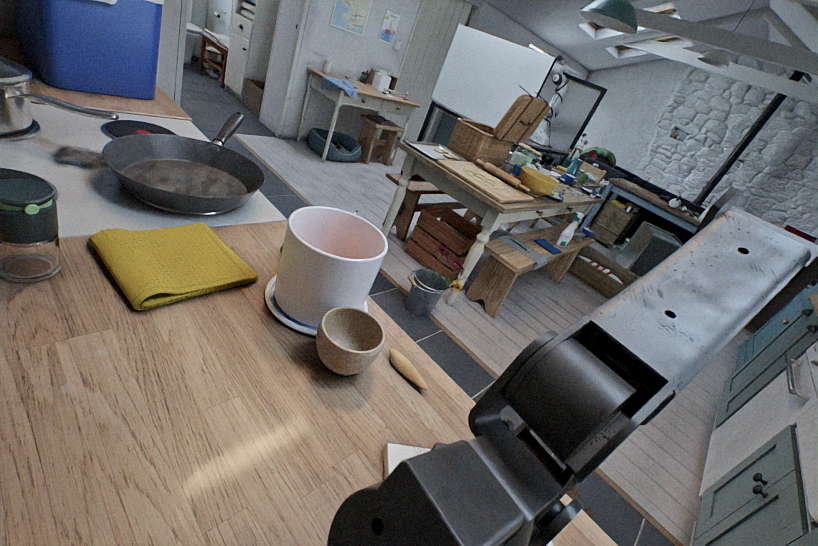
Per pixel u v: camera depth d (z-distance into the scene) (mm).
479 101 4046
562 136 4962
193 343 489
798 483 1177
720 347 227
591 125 7965
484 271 2542
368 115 4221
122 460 357
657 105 7181
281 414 451
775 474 1303
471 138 2639
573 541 446
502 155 2831
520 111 2457
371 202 3462
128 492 339
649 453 1989
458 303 2554
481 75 3997
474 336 2308
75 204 636
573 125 4856
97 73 1010
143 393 415
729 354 3422
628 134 7548
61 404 378
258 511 361
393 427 489
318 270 523
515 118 2489
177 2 2847
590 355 218
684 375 208
